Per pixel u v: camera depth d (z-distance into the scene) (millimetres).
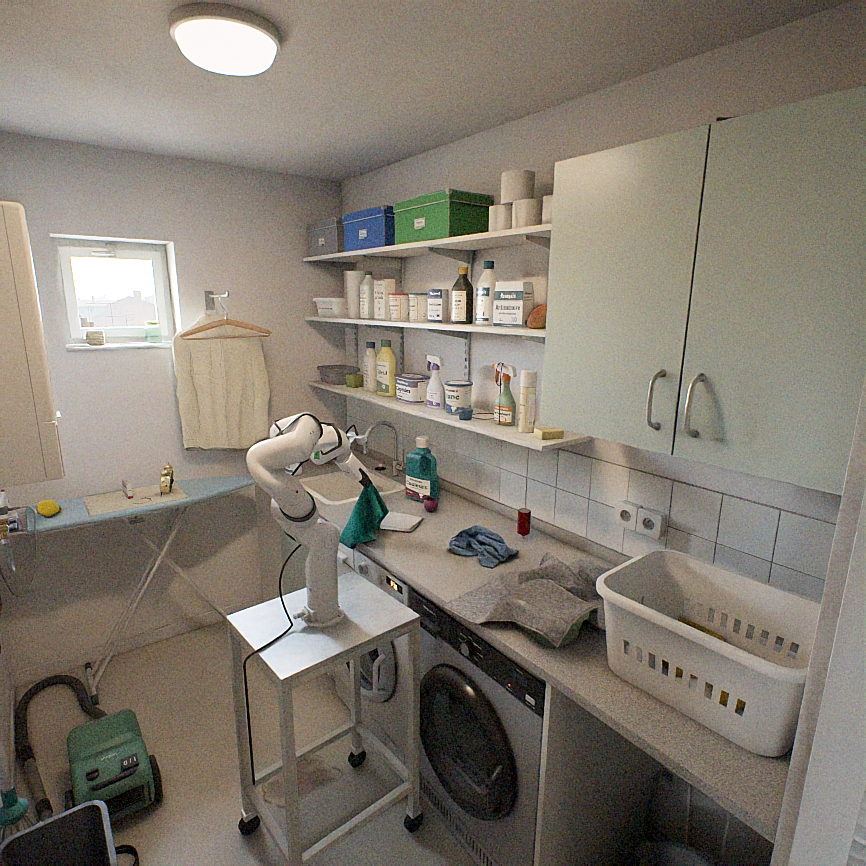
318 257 2823
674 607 1491
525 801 1525
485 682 1600
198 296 2731
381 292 2558
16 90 1754
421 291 2593
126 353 2592
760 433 1140
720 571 1396
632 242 1314
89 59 1523
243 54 1324
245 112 1942
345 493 2885
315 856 1607
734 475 1538
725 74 1421
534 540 2076
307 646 1550
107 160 2405
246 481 2791
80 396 2515
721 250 1154
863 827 726
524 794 1524
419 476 2439
